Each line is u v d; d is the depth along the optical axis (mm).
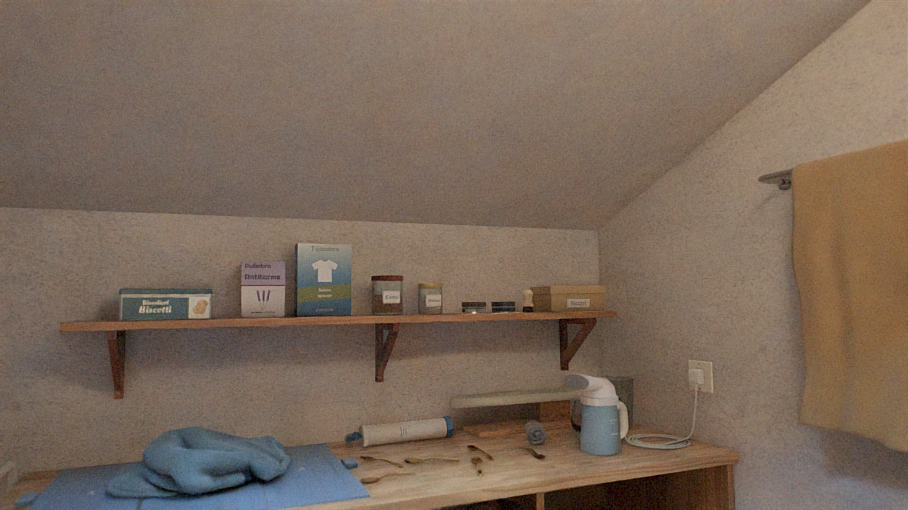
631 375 1979
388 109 1375
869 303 1169
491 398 1823
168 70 1169
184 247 1645
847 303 1209
